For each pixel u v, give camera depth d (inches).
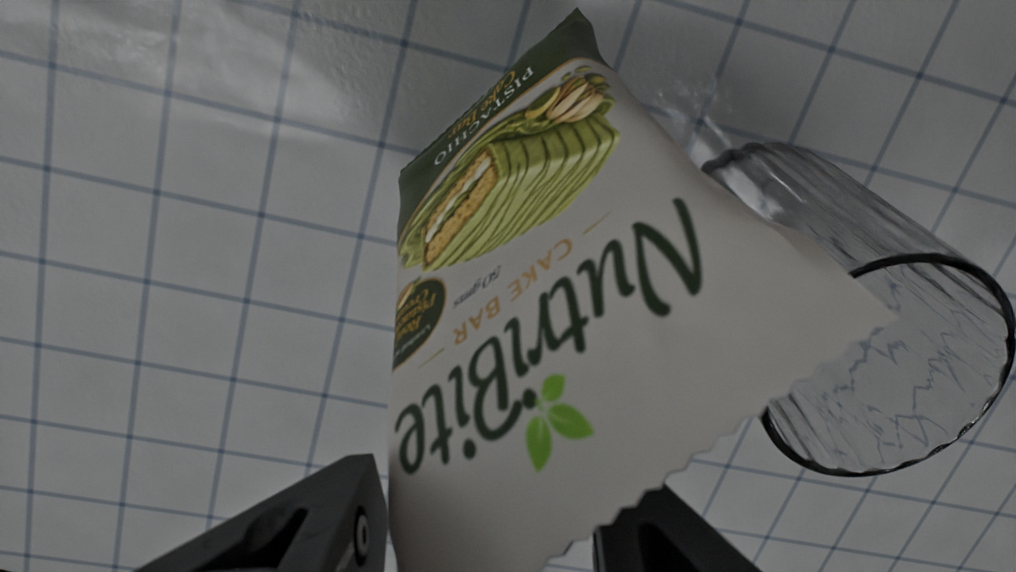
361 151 10.66
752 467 13.66
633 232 4.76
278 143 10.51
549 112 7.25
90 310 11.30
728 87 10.73
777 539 14.45
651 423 4.18
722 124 10.95
